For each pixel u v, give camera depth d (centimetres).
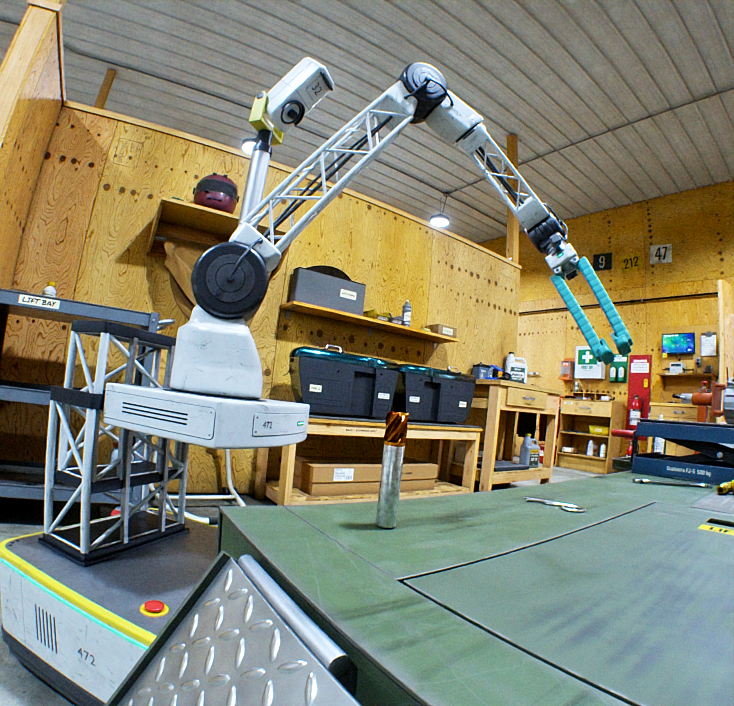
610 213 527.6
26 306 134.3
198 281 74.2
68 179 192.0
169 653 25.8
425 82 91.6
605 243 532.8
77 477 73.6
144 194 216.0
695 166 382.8
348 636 19.4
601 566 30.2
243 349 75.6
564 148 412.5
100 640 54.5
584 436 532.3
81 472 71.3
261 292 77.7
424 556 32.1
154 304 221.2
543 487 66.8
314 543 32.9
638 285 487.8
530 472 323.0
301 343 271.7
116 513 149.4
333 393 238.6
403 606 23.1
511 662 17.2
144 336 84.6
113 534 81.9
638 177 437.0
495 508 50.4
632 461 99.1
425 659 17.5
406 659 17.5
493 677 16.0
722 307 326.8
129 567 72.7
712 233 405.9
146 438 87.6
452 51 308.6
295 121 111.1
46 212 186.7
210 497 210.0
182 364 73.9
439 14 270.1
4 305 134.1
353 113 416.8
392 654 17.8
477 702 14.3
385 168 528.4
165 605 61.5
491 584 26.9
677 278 443.0
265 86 377.8
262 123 104.4
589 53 276.4
